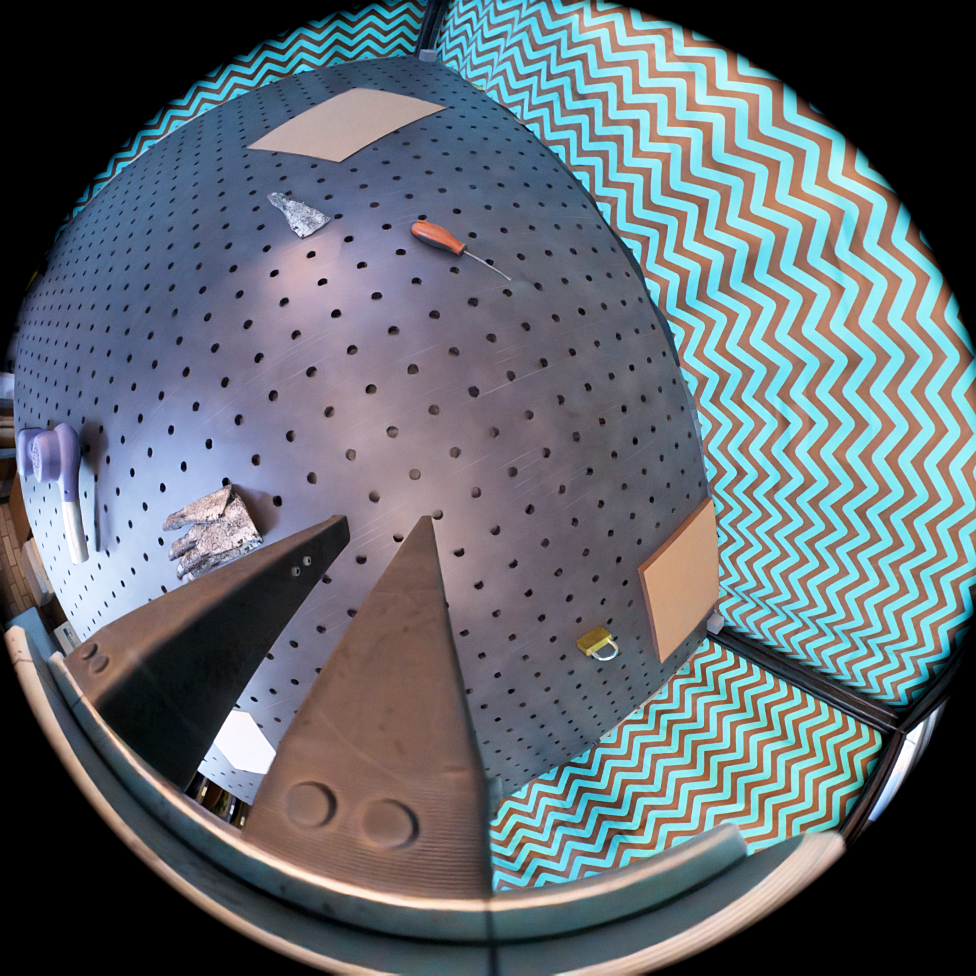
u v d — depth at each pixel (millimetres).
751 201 120
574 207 299
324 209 199
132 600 168
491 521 323
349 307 241
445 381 286
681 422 410
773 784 151
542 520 343
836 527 216
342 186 196
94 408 116
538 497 338
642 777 353
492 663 351
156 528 188
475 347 290
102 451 135
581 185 358
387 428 274
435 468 295
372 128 170
